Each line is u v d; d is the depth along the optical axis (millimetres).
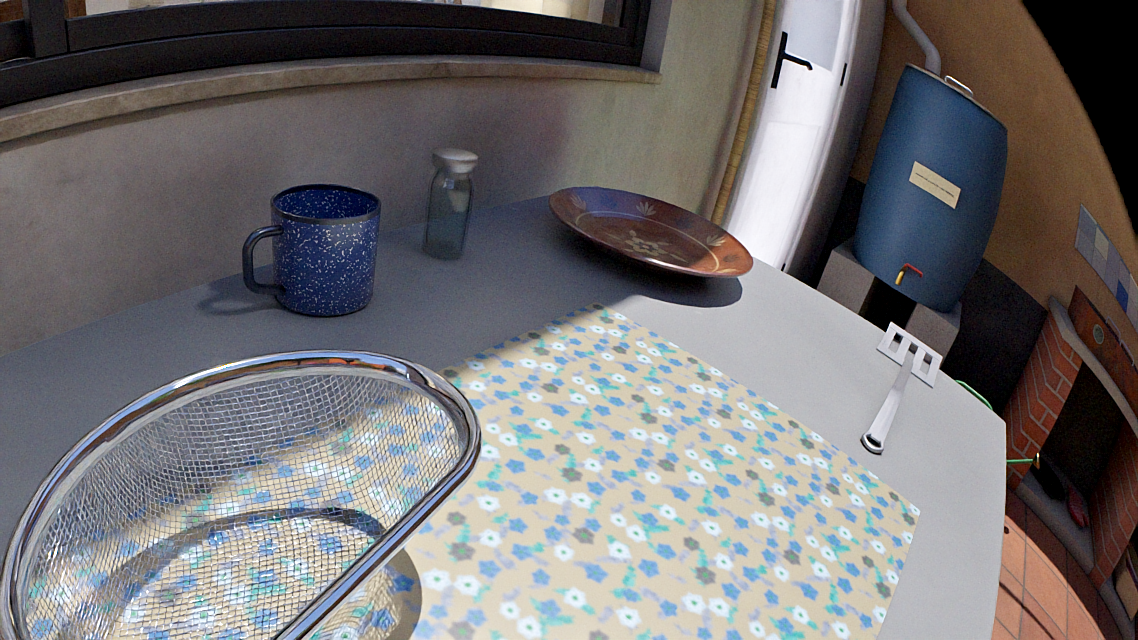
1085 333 1004
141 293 539
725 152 1099
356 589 193
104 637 270
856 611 278
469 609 285
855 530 322
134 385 407
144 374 416
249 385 407
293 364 281
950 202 1333
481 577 298
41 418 381
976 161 1181
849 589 289
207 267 566
